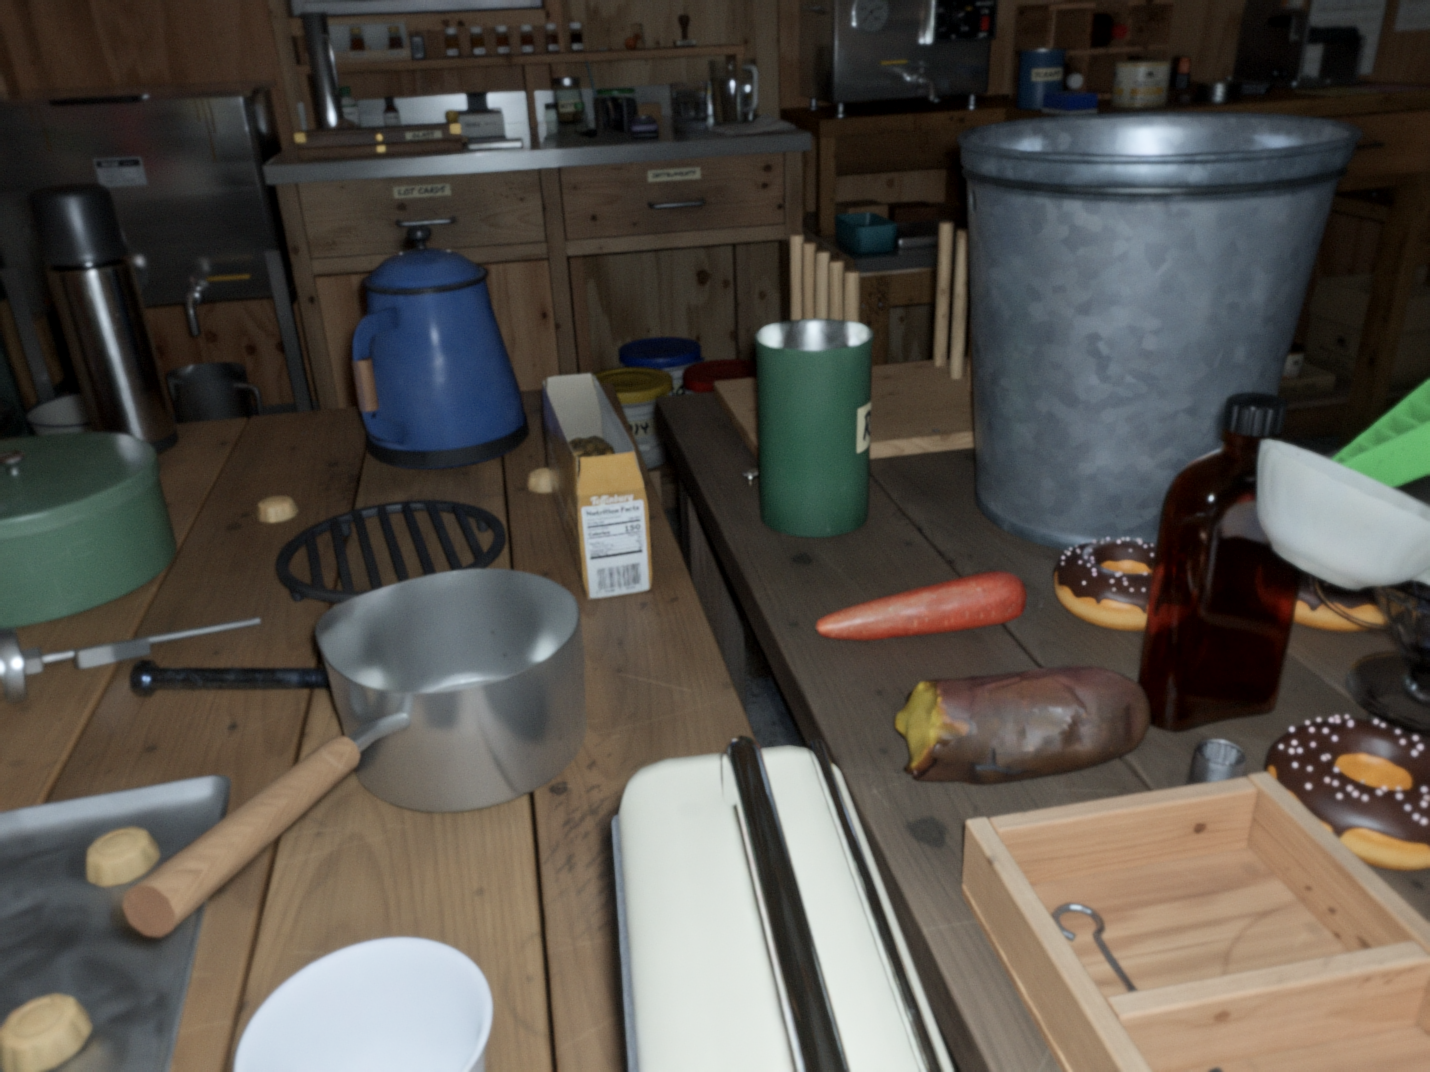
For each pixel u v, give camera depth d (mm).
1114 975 546
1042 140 1055
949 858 636
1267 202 821
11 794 675
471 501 1048
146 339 1161
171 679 758
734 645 1462
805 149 2382
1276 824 595
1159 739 728
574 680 651
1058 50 2557
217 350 3003
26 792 676
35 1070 489
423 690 741
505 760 625
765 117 2499
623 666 776
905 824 663
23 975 541
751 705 2073
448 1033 465
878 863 653
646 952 342
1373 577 500
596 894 578
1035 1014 529
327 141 2260
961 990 552
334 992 457
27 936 564
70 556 861
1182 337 864
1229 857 616
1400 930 517
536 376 2497
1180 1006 480
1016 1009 541
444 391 1097
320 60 2408
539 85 2892
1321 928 568
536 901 577
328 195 2269
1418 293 3077
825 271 1220
